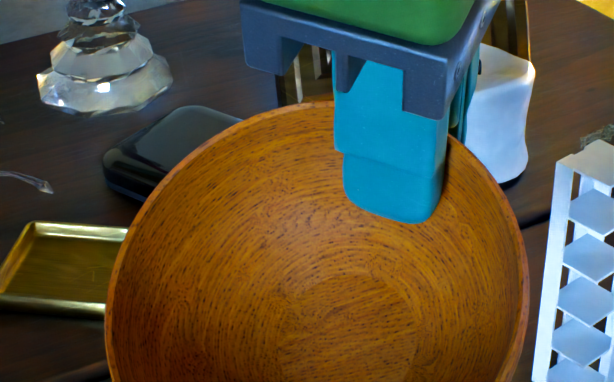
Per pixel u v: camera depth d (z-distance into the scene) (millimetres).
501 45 848
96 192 753
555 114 822
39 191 756
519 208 723
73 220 726
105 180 757
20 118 840
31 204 743
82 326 638
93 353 618
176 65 904
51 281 668
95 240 701
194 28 960
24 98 866
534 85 860
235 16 978
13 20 990
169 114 791
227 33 950
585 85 858
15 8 986
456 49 248
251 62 269
